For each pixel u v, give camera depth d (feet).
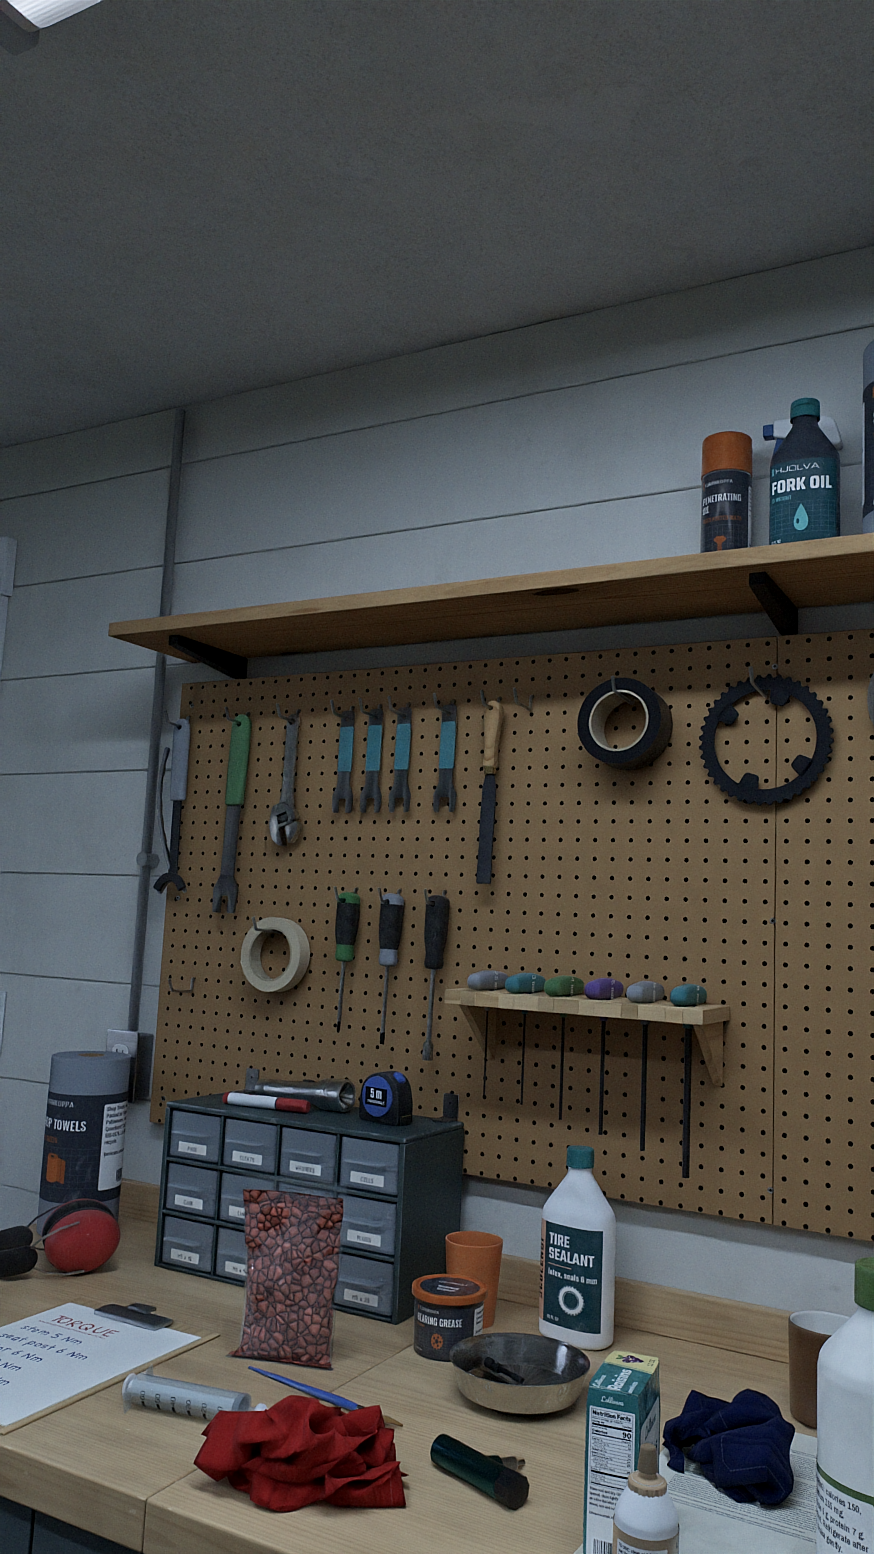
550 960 5.171
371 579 6.022
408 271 5.335
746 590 4.690
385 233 5.048
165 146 4.542
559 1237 4.639
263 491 6.462
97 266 5.413
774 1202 4.575
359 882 5.719
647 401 5.386
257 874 6.033
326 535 6.204
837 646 4.739
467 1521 3.202
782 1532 3.220
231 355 6.215
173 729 6.556
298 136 4.448
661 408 5.347
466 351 5.919
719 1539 3.167
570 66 4.025
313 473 6.304
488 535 5.711
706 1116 4.747
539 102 4.206
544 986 4.805
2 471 7.580
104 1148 5.808
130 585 6.872
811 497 4.510
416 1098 5.408
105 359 6.327
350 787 5.765
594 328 5.574
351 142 4.468
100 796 6.765
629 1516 2.652
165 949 6.269
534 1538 3.129
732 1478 3.404
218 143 4.510
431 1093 5.373
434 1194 5.000
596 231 4.965
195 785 6.319
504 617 5.268
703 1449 3.522
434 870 5.521
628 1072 4.931
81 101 4.312
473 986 4.965
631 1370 3.169
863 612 4.783
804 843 4.699
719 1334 4.624
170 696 6.600
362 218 4.948
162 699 6.546
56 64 4.129
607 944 5.051
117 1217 5.911
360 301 5.613
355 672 5.897
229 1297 4.964
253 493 6.496
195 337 6.039
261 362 6.279
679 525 5.228
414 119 4.324
